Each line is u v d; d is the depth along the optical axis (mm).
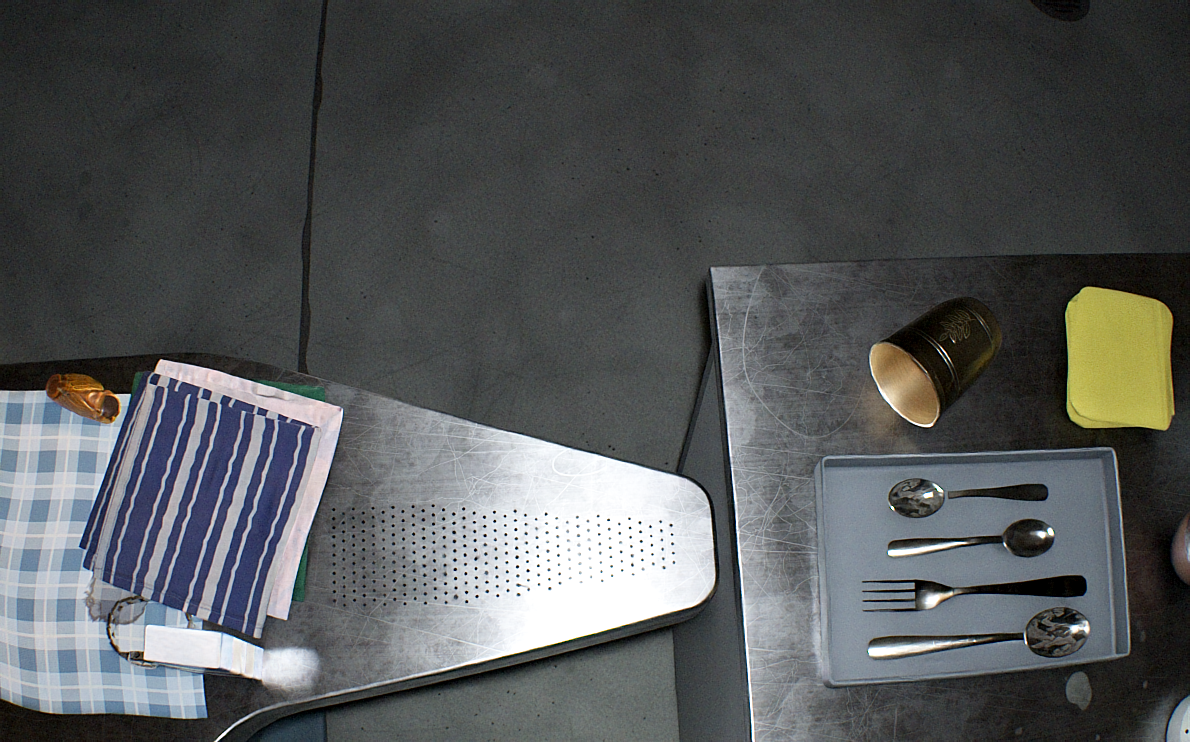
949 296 897
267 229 1926
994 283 901
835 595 813
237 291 1887
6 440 837
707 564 806
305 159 1973
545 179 1953
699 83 2020
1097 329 862
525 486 826
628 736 1637
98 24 2100
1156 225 1926
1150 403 839
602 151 1971
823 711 787
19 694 766
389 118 2000
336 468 831
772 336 886
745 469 850
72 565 803
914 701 787
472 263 1900
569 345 1849
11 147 2003
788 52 2045
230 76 2040
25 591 795
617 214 1929
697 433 1108
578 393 1821
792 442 857
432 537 814
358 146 1980
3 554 805
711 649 1063
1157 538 824
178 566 791
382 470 831
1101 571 814
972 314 824
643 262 1898
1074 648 784
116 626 788
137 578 789
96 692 769
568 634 789
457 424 842
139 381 852
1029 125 1996
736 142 1977
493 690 1662
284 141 1987
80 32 2095
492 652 785
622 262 1899
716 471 968
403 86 2023
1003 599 809
